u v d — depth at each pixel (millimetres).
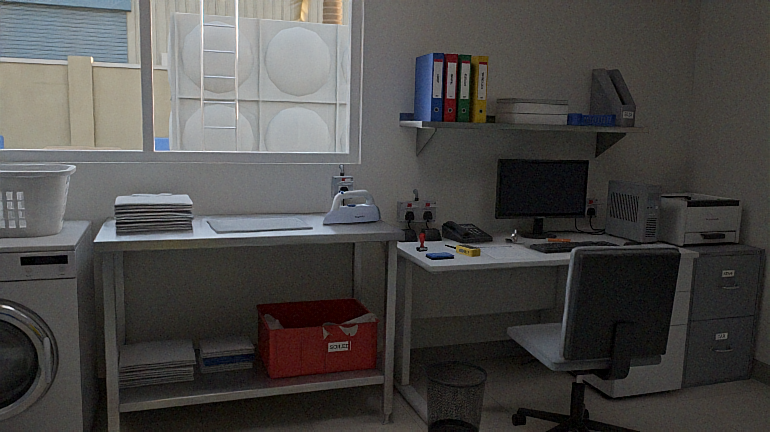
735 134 3528
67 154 2825
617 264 2254
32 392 2273
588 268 2232
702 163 3749
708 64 3693
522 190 3313
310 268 3210
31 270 2255
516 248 3051
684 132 3835
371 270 3317
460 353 3554
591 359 2398
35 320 2259
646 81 3696
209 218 2885
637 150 3745
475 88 3064
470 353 3574
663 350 2384
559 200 3376
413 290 3223
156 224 2532
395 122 3243
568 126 3224
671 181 3857
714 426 2871
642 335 2348
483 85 3062
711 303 3262
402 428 2773
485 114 3088
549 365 2378
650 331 2351
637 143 3737
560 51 3488
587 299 2260
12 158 2759
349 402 3014
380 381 2781
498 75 3390
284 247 3152
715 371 3338
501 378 3347
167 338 3034
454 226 3220
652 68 3696
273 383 2670
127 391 2555
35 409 2329
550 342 2531
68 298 2311
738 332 3351
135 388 2585
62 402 2355
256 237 2488
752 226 3437
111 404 2427
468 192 3432
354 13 3142
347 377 2753
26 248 2242
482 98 3070
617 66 3618
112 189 2863
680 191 3889
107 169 2844
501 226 3526
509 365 3530
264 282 3145
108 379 2410
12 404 2263
